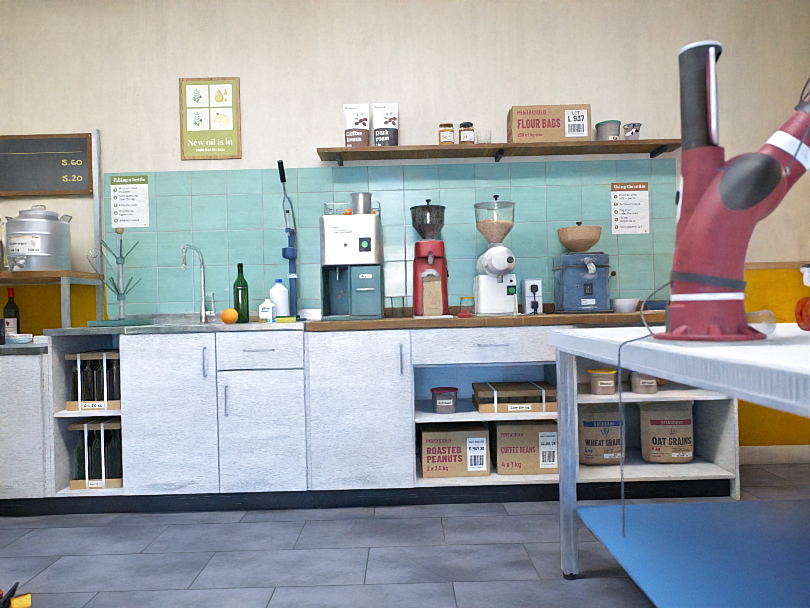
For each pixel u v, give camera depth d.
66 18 3.226
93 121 3.226
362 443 2.637
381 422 2.637
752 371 0.809
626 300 2.957
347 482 2.637
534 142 3.043
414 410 2.874
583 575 1.964
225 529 2.465
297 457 2.636
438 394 2.781
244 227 3.222
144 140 3.227
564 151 3.154
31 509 2.701
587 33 3.233
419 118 3.231
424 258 2.963
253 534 2.402
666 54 3.235
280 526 2.483
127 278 3.221
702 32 3.235
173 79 3.227
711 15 3.235
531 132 3.053
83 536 2.429
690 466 2.811
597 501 2.691
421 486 2.658
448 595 1.853
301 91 3.229
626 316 2.633
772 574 1.451
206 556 2.197
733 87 3.236
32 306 3.225
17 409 2.633
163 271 3.221
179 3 3.227
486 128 3.232
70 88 3.226
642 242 3.228
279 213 3.223
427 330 2.638
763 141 3.236
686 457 2.842
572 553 1.936
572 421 1.931
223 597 1.878
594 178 3.228
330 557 2.160
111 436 3.010
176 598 1.880
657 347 1.144
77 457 2.837
